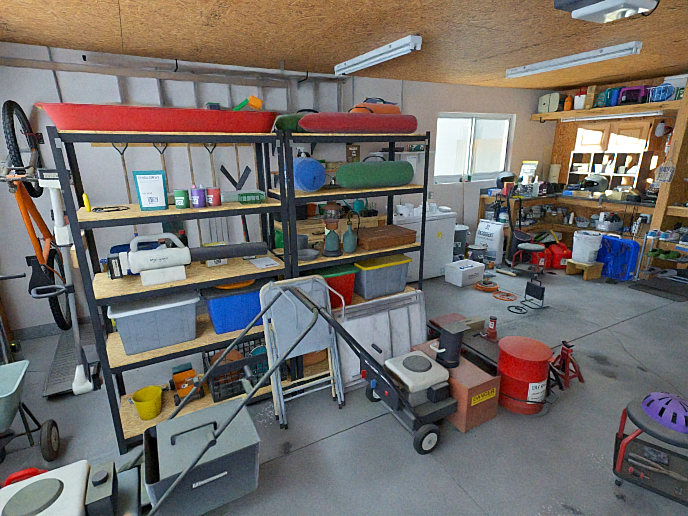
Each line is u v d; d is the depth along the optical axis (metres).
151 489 1.519
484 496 1.909
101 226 1.870
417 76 4.438
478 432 2.319
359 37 2.797
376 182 2.619
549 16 2.433
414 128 2.636
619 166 5.269
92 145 3.359
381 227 3.004
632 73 4.638
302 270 2.454
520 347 2.470
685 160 4.484
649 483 1.895
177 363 3.085
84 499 1.511
